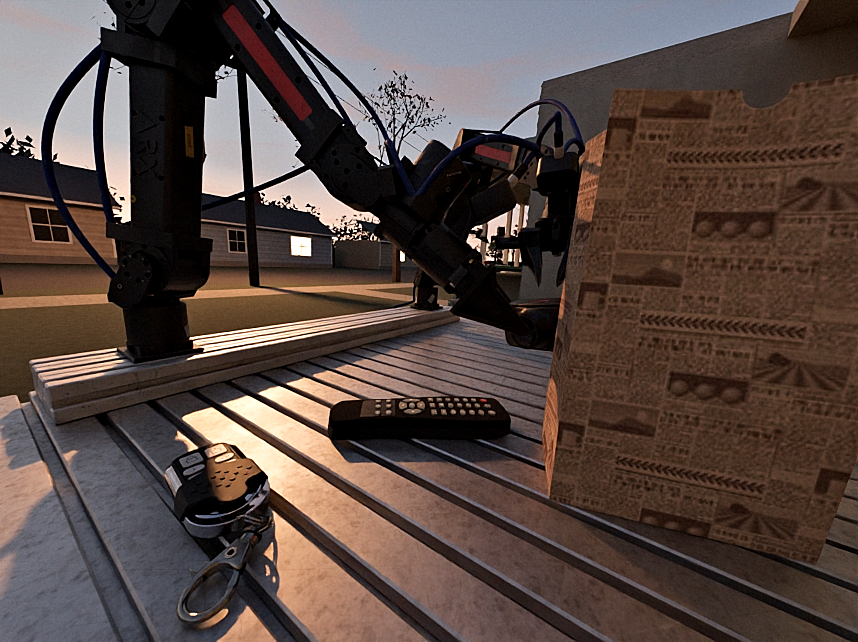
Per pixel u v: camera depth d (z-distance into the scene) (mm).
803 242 175
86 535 199
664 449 205
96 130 316
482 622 152
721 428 194
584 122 2703
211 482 206
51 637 137
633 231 196
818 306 174
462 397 357
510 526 213
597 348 208
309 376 458
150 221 347
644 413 205
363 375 467
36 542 180
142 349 366
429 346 649
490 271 282
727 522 202
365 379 452
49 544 180
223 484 205
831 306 172
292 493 228
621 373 206
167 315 379
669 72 2346
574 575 177
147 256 345
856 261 167
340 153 323
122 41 305
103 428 297
